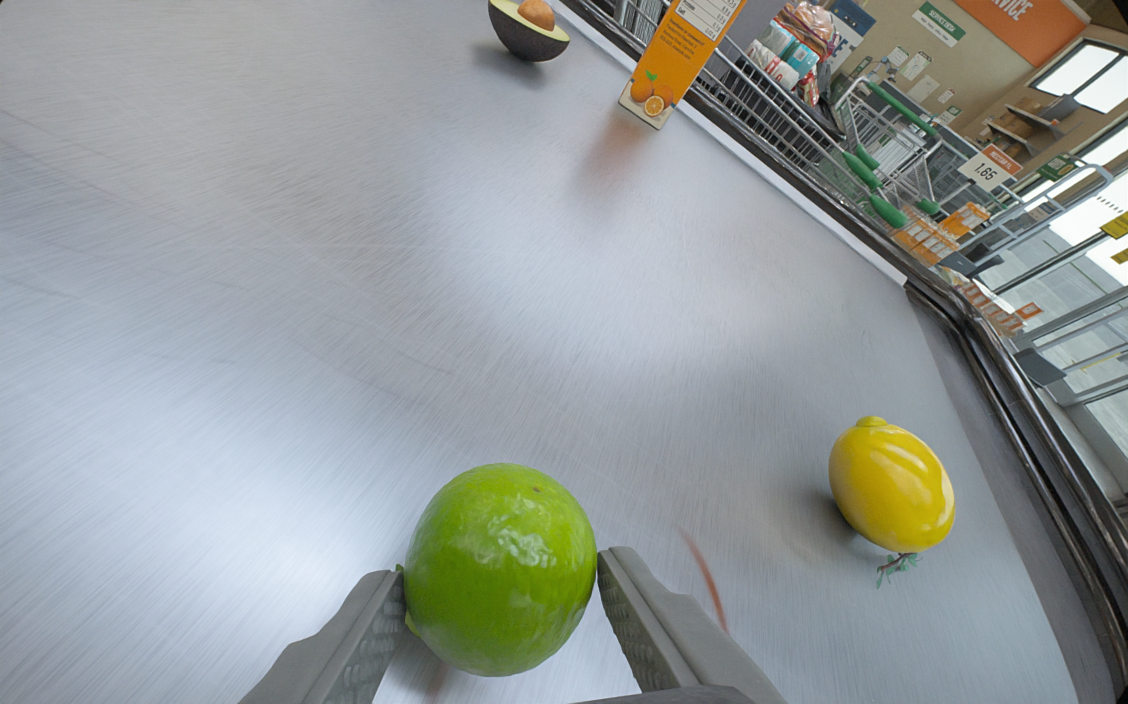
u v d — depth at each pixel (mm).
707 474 231
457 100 350
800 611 206
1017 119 6996
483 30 476
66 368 130
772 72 1422
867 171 1365
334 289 190
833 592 224
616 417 225
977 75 8075
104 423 126
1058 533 409
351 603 100
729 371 301
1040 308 3053
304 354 166
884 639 221
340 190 227
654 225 384
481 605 96
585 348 245
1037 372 4113
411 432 168
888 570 244
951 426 433
